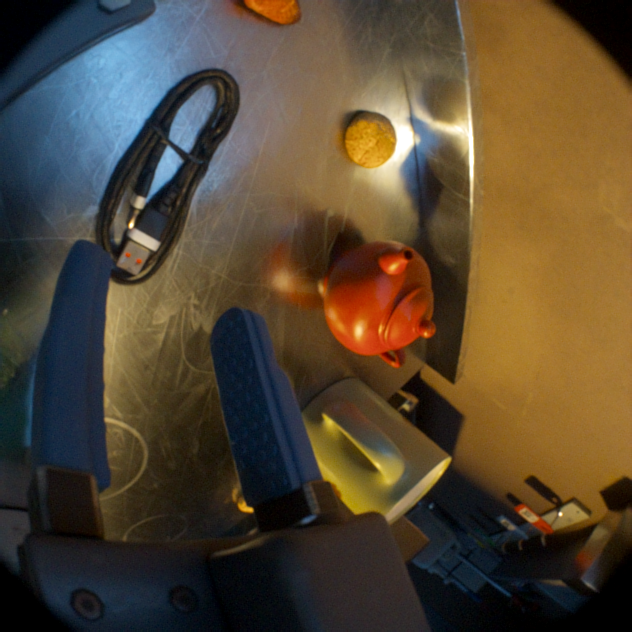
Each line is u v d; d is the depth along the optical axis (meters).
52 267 0.130
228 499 0.333
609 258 0.185
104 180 0.128
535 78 0.149
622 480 0.265
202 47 0.119
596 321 0.225
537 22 0.115
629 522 0.236
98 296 0.067
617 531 0.238
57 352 0.051
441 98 0.186
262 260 0.210
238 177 0.171
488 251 0.296
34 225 0.115
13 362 0.133
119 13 0.079
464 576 1.374
